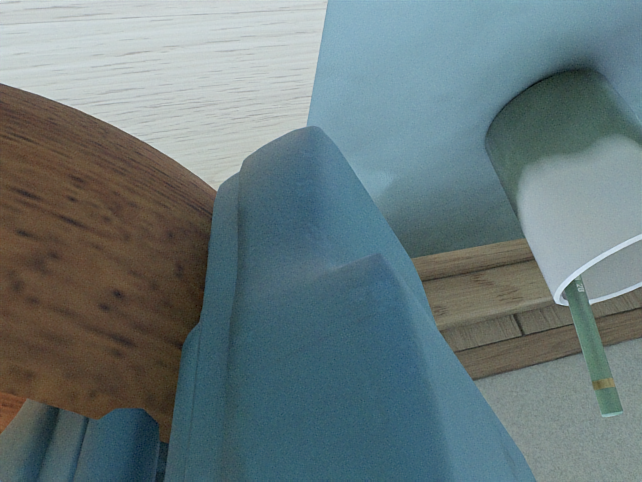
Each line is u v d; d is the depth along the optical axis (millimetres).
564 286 273
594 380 272
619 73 309
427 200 368
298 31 225
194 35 213
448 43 254
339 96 263
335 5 219
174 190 57
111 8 194
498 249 471
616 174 259
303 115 268
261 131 269
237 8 209
